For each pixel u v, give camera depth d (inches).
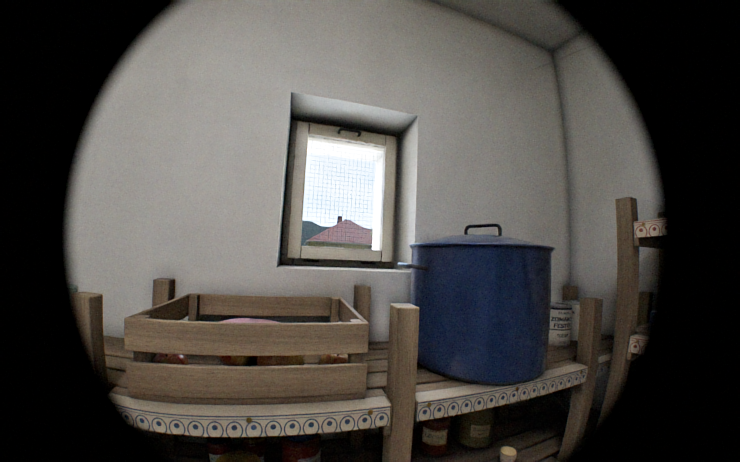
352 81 30.85
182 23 25.89
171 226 24.81
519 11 34.09
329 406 15.70
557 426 28.16
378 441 27.26
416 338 16.93
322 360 18.04
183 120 25.64
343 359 17.98
